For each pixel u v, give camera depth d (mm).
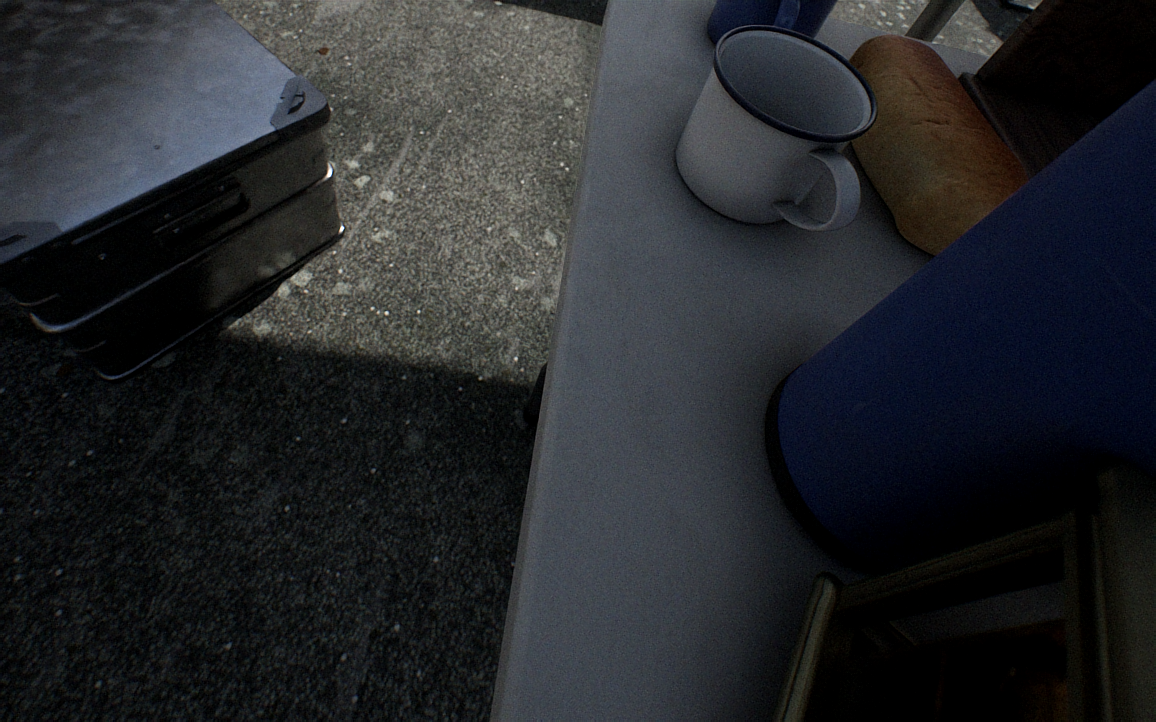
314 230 963
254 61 836
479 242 1093
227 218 779
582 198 301
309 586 698
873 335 177
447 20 1571
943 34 2169
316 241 986
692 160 308
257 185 798
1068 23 404
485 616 713
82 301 679
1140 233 105
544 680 167
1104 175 114
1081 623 103
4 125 676
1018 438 130
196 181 697
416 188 1151
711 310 268
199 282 817
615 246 282
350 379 873
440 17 1574
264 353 873
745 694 174
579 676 169
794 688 162
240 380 841
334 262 1002
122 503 716
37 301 636
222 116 753
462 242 1085
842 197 248
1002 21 2376
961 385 140
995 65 440
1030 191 136
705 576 193
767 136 263
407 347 925
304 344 895
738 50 314
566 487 203
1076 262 115
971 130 321
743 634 184
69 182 642
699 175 305
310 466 784
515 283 1047
